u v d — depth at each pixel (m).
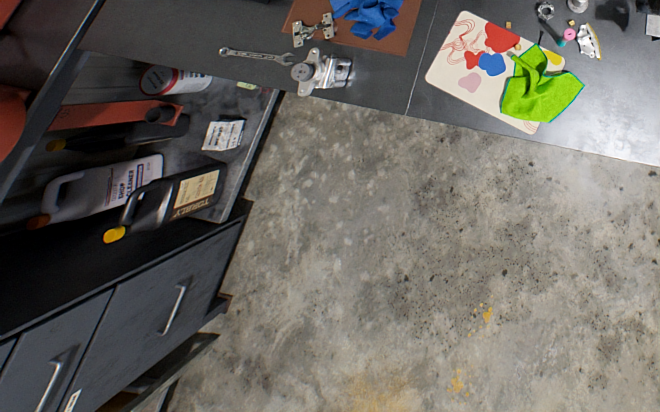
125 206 0.952
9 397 0.702
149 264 0.952
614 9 0.734
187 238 1.081
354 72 0.681
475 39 0.705
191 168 1.237
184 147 1.259
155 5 0.716
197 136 1.271
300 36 0.679
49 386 0.743
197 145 1.262
